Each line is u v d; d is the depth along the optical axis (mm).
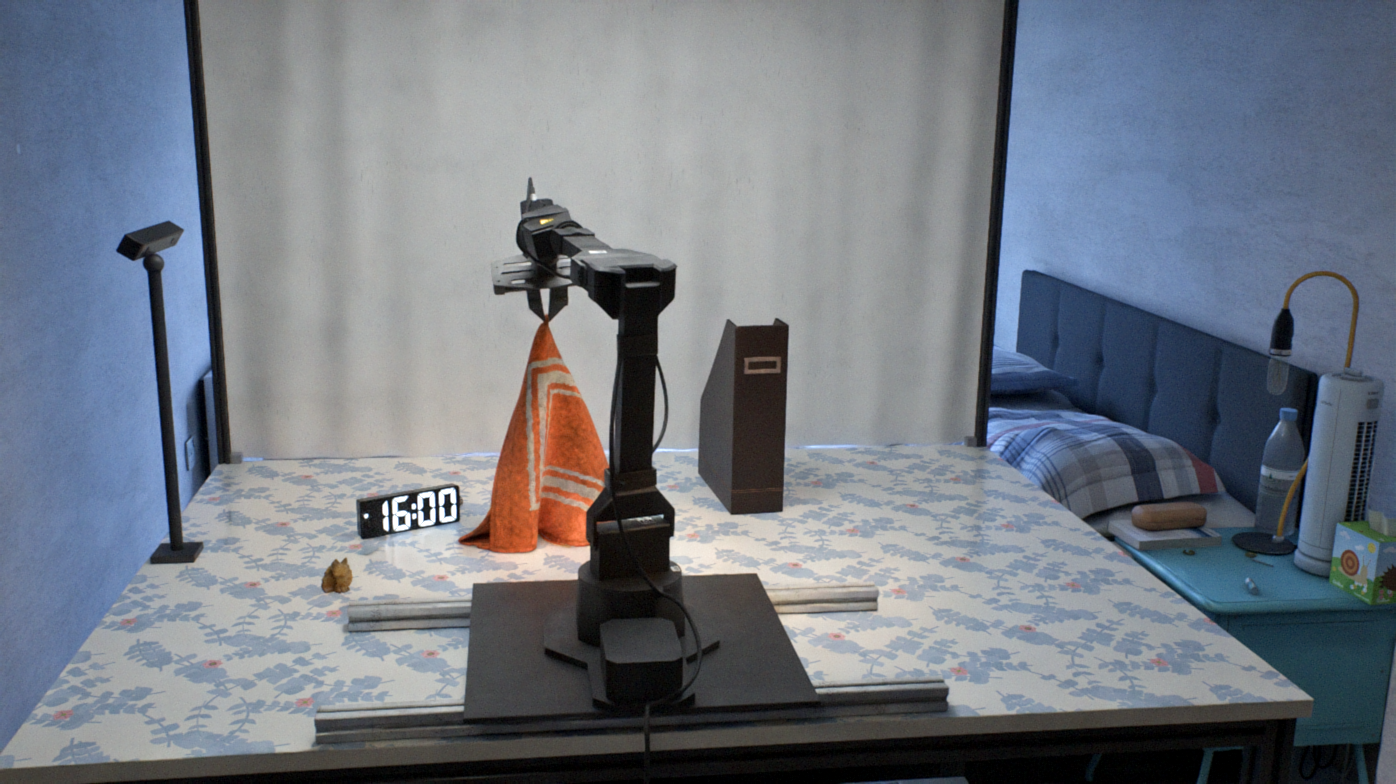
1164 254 3642
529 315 2405
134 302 3423
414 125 2297
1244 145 3240
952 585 1850
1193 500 3050
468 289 2384
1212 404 3252
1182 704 1507
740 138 2390
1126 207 3862
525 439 1931
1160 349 3499
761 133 2389
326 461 2392
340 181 2301
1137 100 3785
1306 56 2986
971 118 2425
